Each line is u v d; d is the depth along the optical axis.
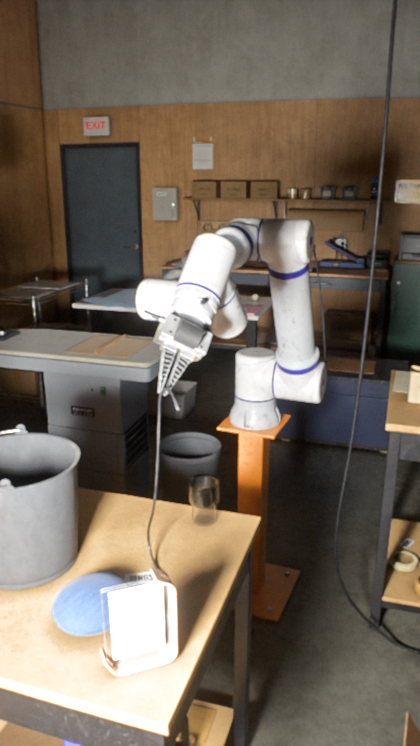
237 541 1.529
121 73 6.197
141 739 1.064
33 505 1.277
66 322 7.273
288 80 5.742
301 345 2.101
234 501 3.384
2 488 1.235
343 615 2.490
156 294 1.424
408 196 5.723
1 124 5.925
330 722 1.986
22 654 1.157
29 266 6.638
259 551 2.544
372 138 5.665
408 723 1.422
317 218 5.838
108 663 1.098
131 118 6.297
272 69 5.755
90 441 3.041
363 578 2.723
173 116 6.161
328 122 5.739
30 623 1.240
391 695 2.090
